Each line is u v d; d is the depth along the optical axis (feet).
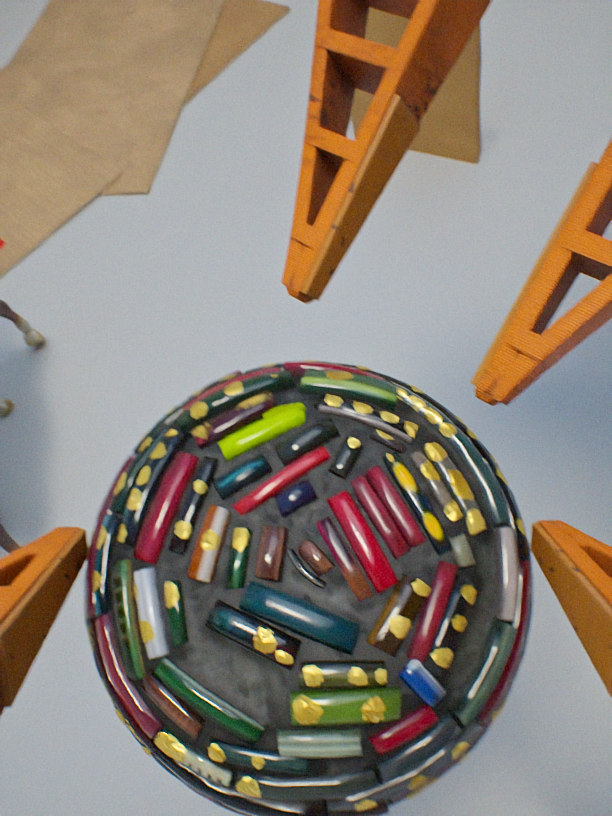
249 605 0.333
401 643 0.326
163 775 0.970
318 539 0.347
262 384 0.387
